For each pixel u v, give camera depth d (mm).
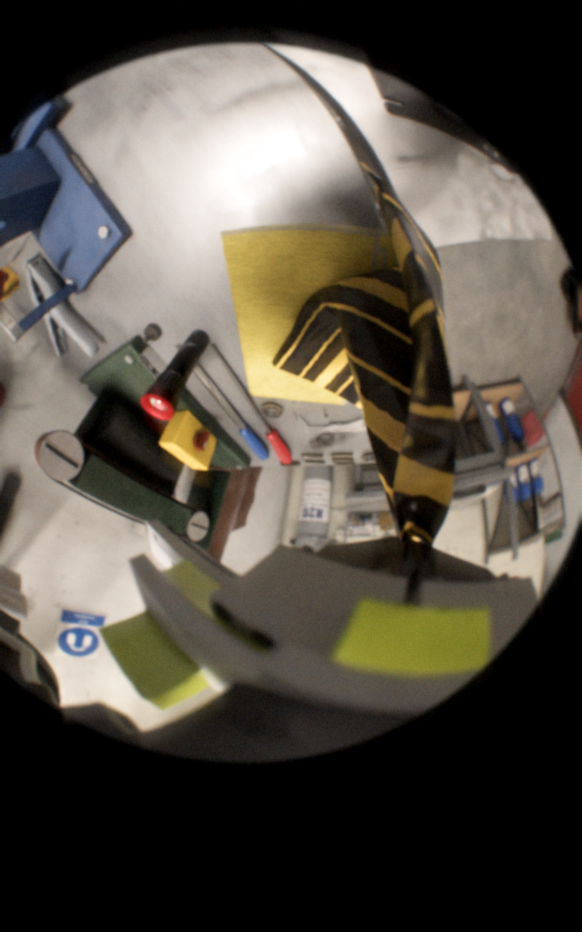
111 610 343
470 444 1020
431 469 57
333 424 335
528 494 356
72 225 135
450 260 542
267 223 144
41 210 101
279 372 279
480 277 493
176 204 138
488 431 683
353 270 154
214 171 110
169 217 150
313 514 1244
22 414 304
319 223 133
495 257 350
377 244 127
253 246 162
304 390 292
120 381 345
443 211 96
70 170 75
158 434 429
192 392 369
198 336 248
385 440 120
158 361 310
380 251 132
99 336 306
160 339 286
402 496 72
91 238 152
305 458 466
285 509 1586
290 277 178
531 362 528
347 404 298
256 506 1176
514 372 692
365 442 363
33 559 233
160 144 83
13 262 180
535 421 659
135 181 115
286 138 75
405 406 115
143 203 137
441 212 98
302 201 121
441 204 90
